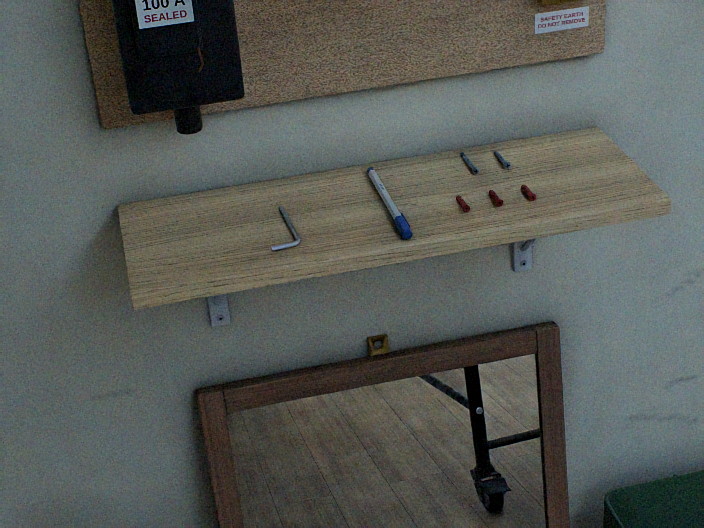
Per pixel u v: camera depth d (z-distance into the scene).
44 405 1.422
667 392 1.628
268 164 1.339
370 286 1.444
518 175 1.315
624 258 1.507
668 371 1.611
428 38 1.297
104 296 1.372
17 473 1.459
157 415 1.464
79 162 1.289
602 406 1.614
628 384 1.606
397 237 1.219
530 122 1.387
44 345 1.384
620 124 1.414
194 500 1.538
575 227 1.238
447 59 1.314
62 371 1.406
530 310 1.513
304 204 1.292
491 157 1.356
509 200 1.269
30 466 1.458
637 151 1.437
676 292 1.551
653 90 1.403
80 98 1.256
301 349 1.465
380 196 1.295
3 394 1.403
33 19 1.207
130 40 1.150
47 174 1.288
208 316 1.414
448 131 1.369
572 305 1.524
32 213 1.305
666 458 1.686
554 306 1.518
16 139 1.262
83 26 1.222
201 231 1.257
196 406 1.470
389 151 1.364
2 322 1.359
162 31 1.139
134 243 1.245
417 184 1.313
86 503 1.503
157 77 1.173
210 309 1.404
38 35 1.216
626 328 1.561
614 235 1.487
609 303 1.535
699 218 1.504
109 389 1.432
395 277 1.446
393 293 1.456
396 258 1.208
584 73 1.372
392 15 1.276
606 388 1.601
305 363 1.476
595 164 1.325
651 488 1.638
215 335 1.429
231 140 1.316
